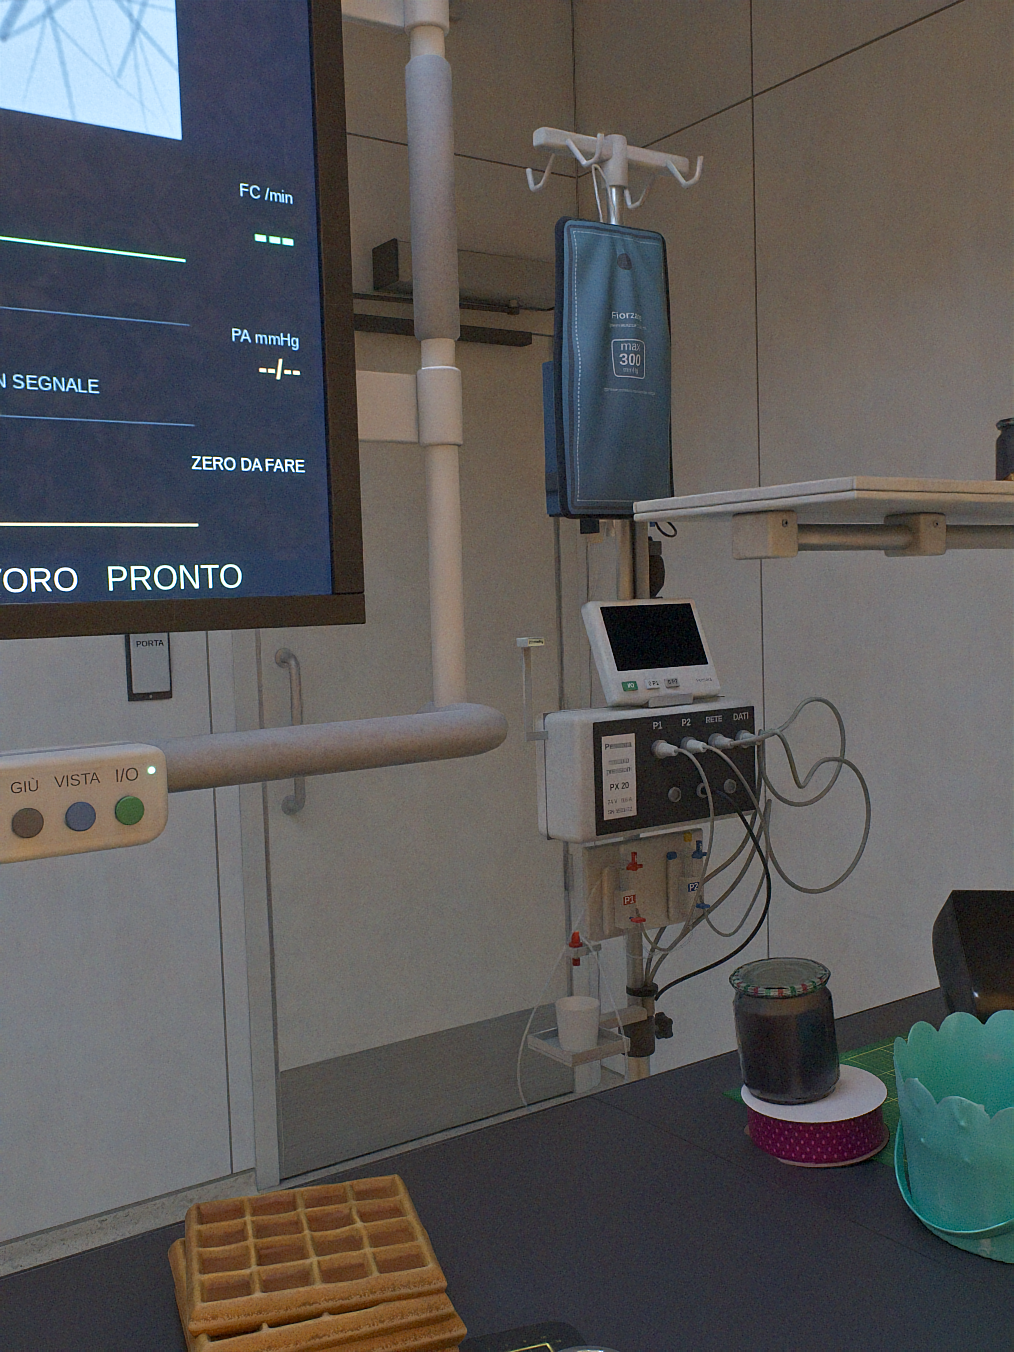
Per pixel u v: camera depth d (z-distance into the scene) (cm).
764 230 295.6
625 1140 118.9
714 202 308.0
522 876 348.2
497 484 339.1
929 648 265.8
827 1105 114.6
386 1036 326.3
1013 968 130.3
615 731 172.0
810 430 288.1
